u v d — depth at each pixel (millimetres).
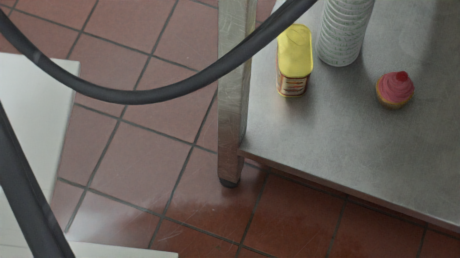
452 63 1513
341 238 1579
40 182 756
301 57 1420
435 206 1397
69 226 1578
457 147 1444
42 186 754
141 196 1606
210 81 264
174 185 1617
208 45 1750
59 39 1748
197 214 1593
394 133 1452
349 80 1494
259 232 1580
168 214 1592
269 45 1521
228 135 1400
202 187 1616
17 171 142
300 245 1572
